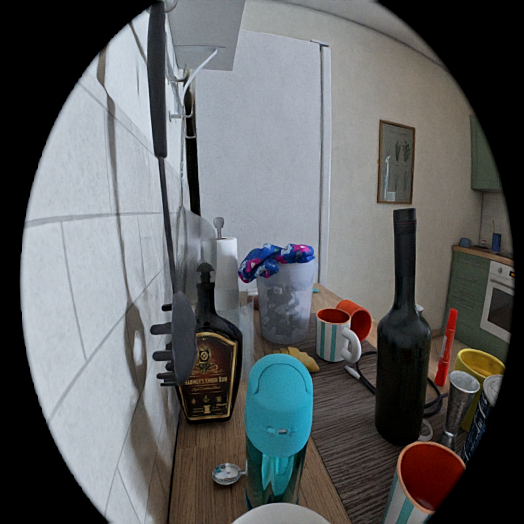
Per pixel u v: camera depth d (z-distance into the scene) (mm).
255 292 968
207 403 366
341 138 1727
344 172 1792
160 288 344
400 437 314
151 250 305
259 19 1396
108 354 160
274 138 970
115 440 153
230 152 936
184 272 391
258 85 906
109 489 129
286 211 1051
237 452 336
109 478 133
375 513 242
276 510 205
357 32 1575
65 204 114
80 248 131
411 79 1774
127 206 219
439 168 2042
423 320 299
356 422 374
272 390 186
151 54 159
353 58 1615
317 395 439
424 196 2054
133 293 226
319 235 1131
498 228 2132
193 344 216
